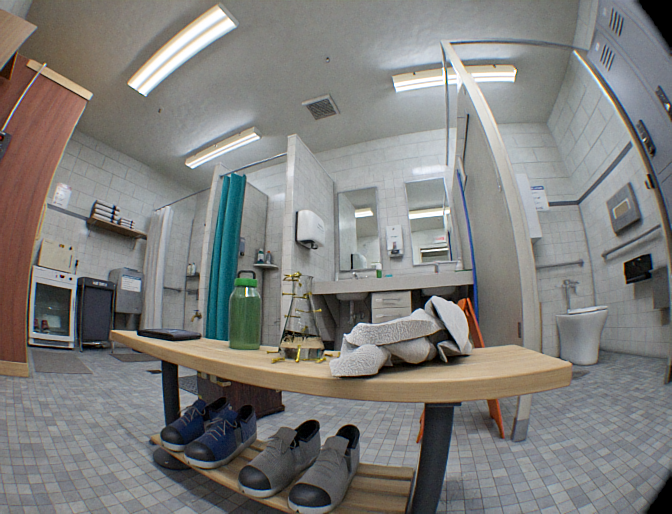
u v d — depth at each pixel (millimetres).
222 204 2333
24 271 844
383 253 2566
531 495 300
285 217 2003
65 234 2015
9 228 734
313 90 2136
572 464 314
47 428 444
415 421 1056
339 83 2039
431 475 344
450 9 1080
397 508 330
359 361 339
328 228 2684
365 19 1335
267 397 1229
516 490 354
